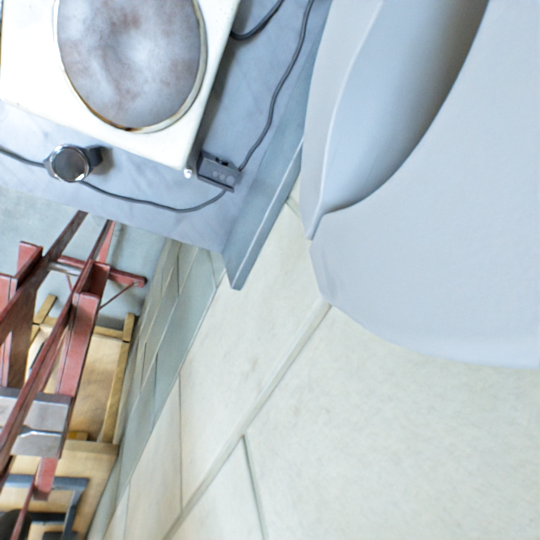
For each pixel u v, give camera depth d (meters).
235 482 0.291
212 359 0.436
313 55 0.340
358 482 0.171
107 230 0.738
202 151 0.386
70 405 0.574
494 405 0.123
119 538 0.698
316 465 0.203
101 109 0.290
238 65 0.352
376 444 0.167
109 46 0.267
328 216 0.066
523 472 0.110
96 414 1.716
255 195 0.397
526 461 0.110
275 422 0.258
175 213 0.432
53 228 1.380
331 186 0.068
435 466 0.137
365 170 0.066
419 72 0.051
